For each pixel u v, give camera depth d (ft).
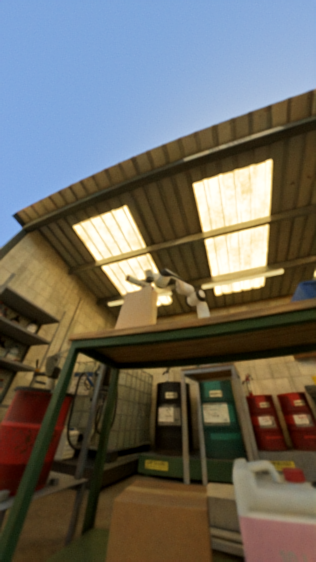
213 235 8.202
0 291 5.482
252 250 9.306
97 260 10.357
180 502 1.519
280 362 9.081
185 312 13.469
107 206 7.919
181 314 13.464
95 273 11.098
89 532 2.033
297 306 1.942
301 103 5.050
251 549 1.097
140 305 3.309
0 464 1.922
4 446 2.041
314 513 1.112
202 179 6.932
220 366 3.561
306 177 6.542
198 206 7.718
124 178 7.096
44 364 7.754
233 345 2.778
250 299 12.206
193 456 6.527
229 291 11.563
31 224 7.992
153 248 9.066
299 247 8.973
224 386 7.653
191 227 8.470
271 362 9.239
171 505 1.459
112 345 2.523
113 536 1.368
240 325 2.070
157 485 1.926
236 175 6.798
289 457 5.545
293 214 7.271
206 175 6.842
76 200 7.739
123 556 1.283
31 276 8.105
